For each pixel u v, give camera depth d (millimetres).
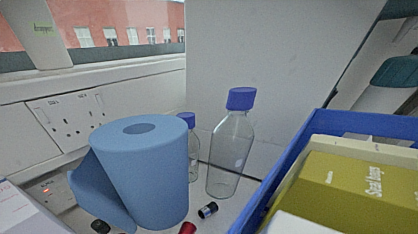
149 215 294
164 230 346
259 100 311
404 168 159
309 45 229
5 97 216
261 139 358
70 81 261
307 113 280
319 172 164
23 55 412
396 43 314
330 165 171
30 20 283
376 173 157
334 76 234
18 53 404
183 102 495
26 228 175
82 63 511
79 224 375
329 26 209
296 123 299
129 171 207
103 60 550
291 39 235
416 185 141
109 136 216
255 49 266
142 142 194
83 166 245
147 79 365
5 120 227
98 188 286
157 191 244
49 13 300
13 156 251
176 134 205
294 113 291
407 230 135
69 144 297
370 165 167
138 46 616
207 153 483
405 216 129
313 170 167
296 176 177
